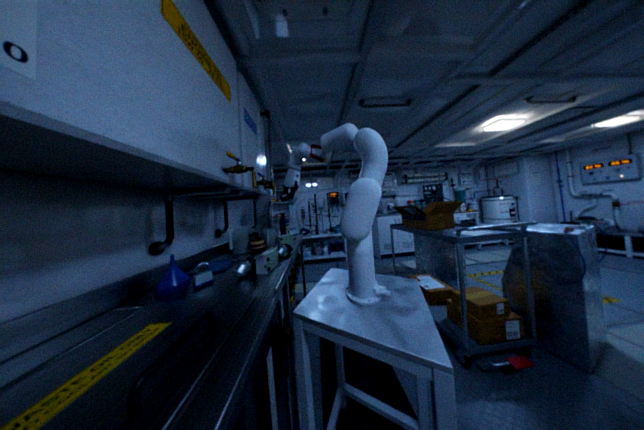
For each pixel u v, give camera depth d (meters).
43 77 0.149
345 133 0.521
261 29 0.578
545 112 1.313
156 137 0.266
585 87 1.017
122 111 0.217
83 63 0.179
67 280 0.303
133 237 0.428
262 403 0.319
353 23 0.582
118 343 0.244
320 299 0.472
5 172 0.245
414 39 0.652
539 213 2.654
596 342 0.767
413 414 0.641
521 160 2.710
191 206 0.651
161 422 0.143
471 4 0.540
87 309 0.318
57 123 0.158
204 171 0.387
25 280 0.256
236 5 0.500
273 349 0.421
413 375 0.796
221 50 0.502
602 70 0.871
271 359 0.395
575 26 0.628
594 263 0.826
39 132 0.159
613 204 2.050
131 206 0.429
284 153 1.879
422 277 1.400
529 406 0.627
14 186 0.253
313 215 3.091
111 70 0.206
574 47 0.719
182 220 0.600
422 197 3.090
